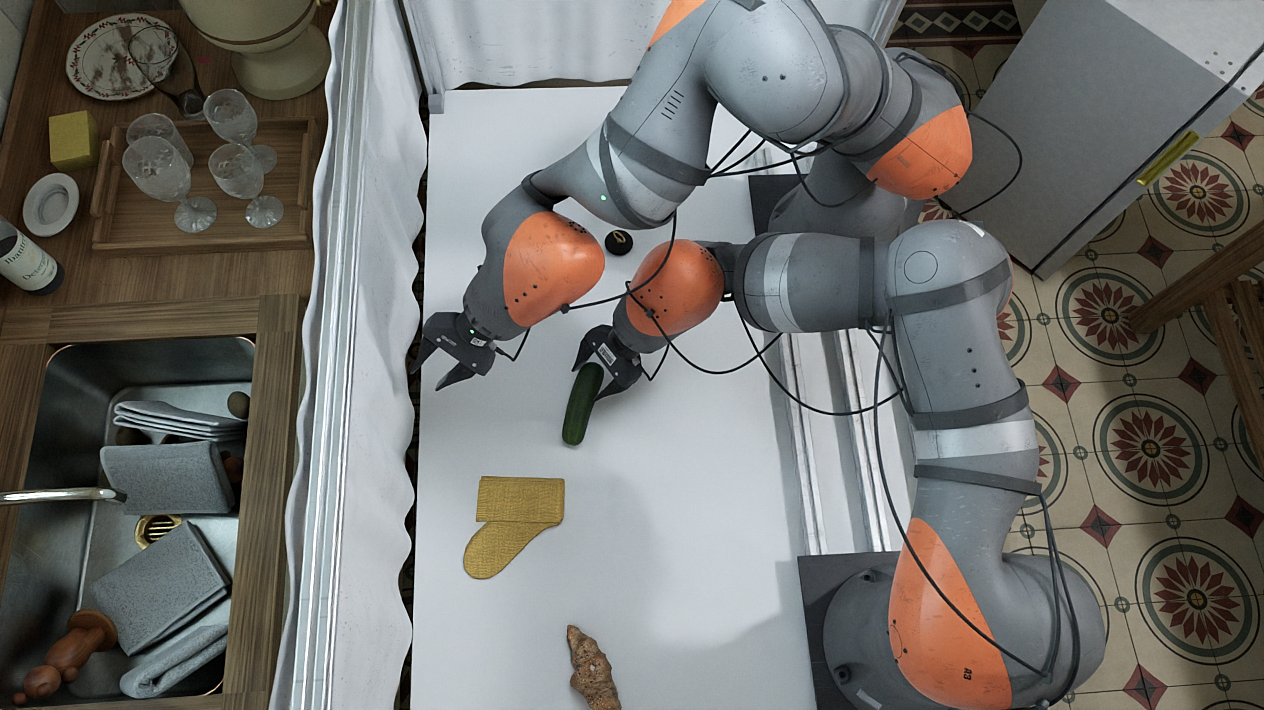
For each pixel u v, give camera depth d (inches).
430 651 52.94
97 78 63.89
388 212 54.05
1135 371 96.02
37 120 62.42
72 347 56.29
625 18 63.46
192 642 49.62
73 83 63.17
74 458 57.63
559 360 60.37
